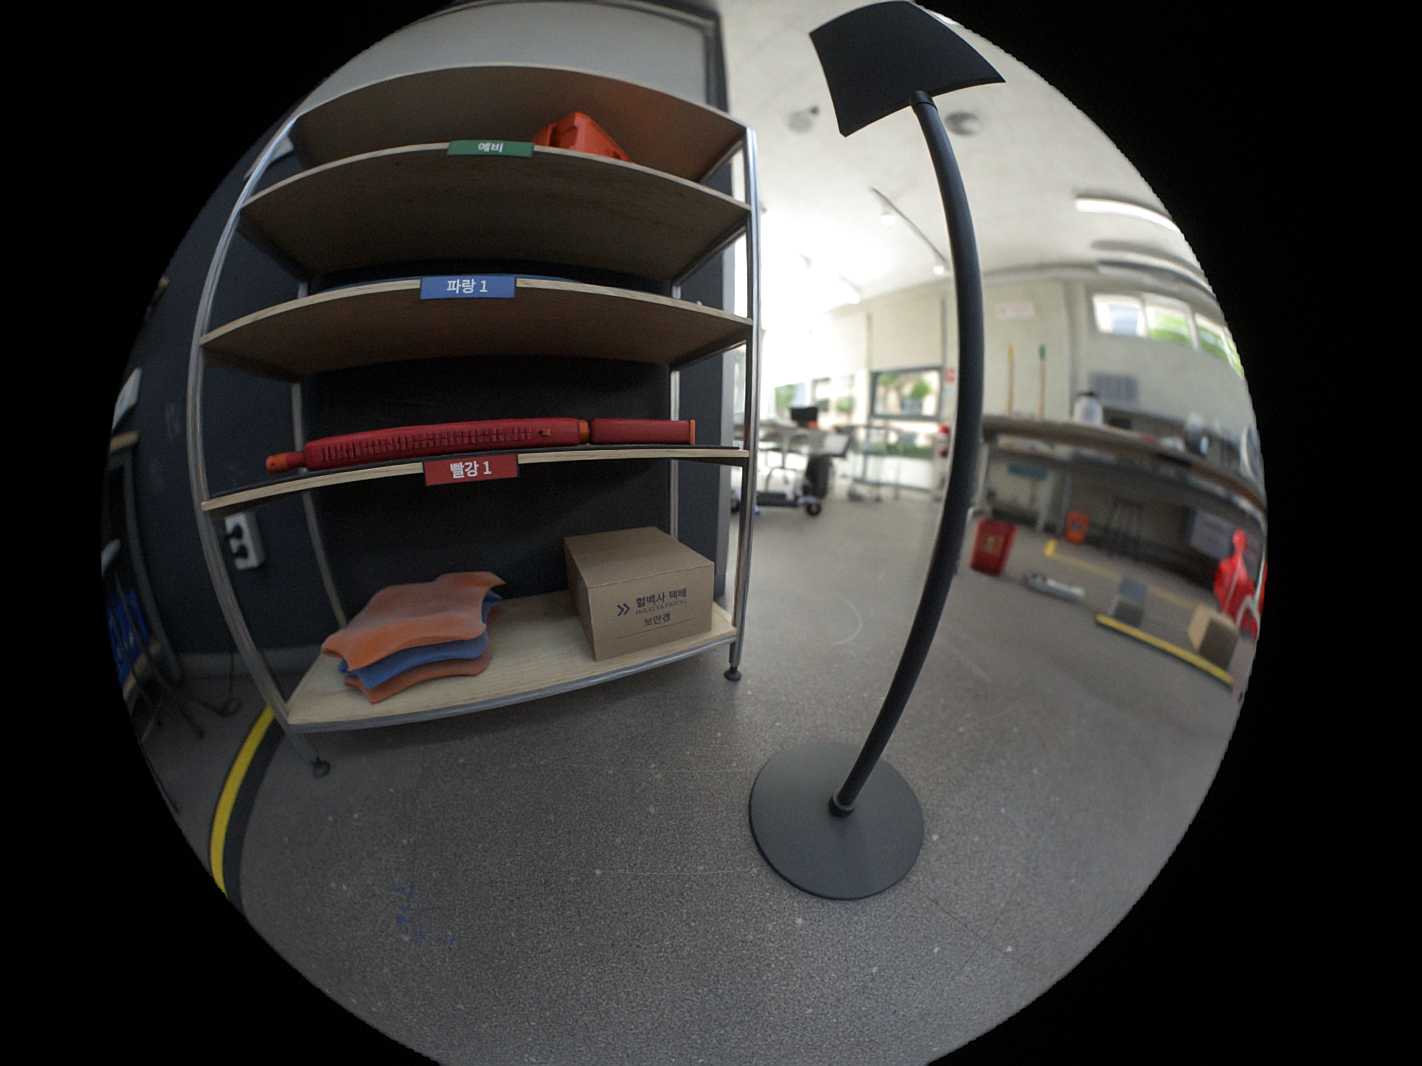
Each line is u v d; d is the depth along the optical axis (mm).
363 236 285
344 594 546
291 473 427
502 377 619
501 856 285
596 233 473
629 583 518
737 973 167
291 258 221
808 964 166
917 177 1251
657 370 782
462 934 166
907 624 861
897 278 2832
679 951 197
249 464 357
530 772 428
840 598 1048
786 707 591
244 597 389
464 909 199
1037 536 1883
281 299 293
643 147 405
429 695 400
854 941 181
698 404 863
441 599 543
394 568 601
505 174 275
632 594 526
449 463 331
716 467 947
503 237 436
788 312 4445
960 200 138
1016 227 1250
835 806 348
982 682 575
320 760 315
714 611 708
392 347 406
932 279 2622
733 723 557
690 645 592
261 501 287
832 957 168
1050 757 327
